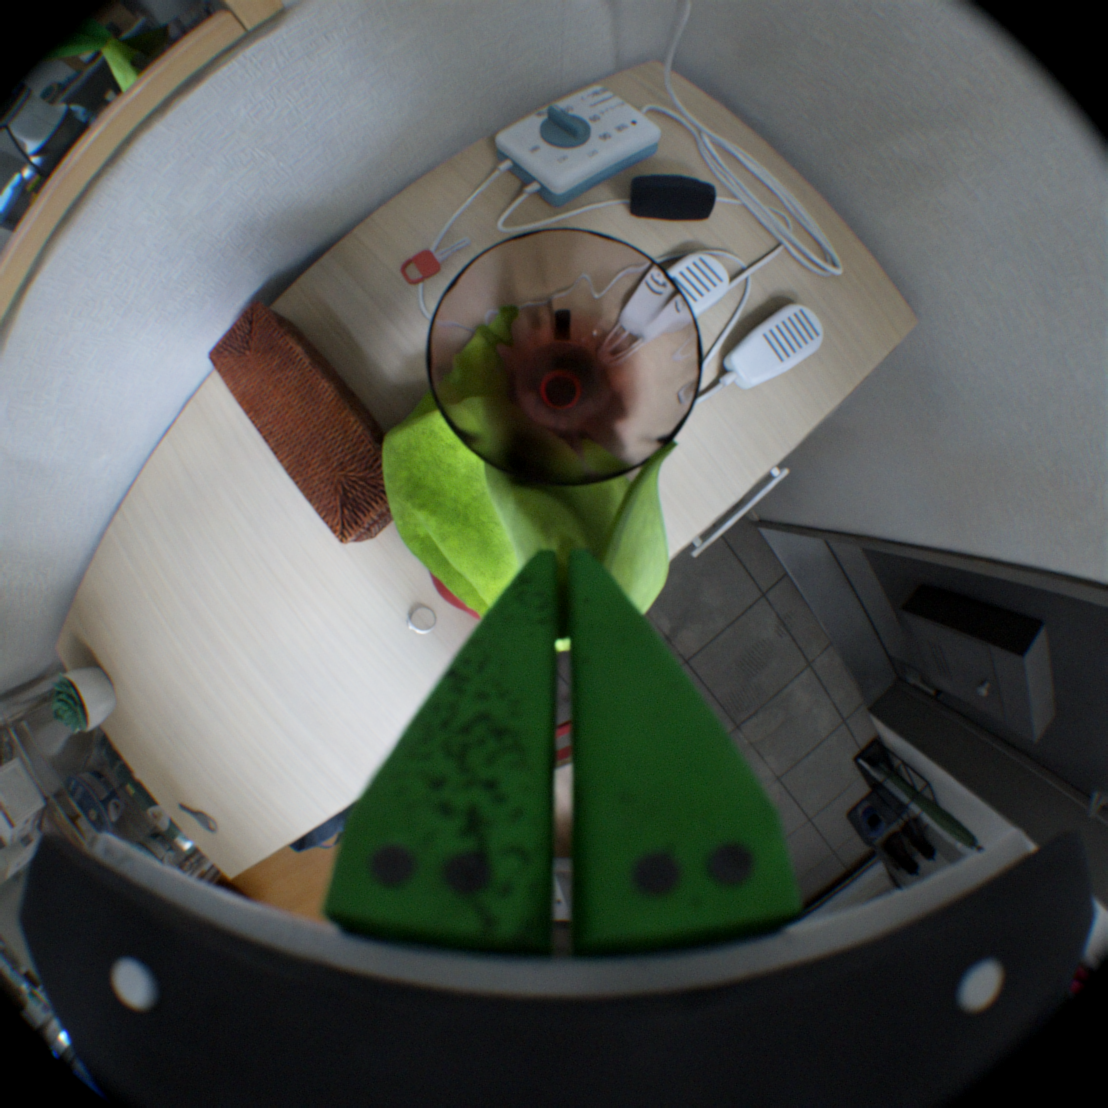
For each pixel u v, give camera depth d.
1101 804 0.321
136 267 0.181
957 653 0.715
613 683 0.060
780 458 0.321
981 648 0.616
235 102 0.132
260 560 0.338
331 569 0.337
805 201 0.292
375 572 0.337
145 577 0.343
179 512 0.335
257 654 0.347
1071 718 0.443
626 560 0.125
